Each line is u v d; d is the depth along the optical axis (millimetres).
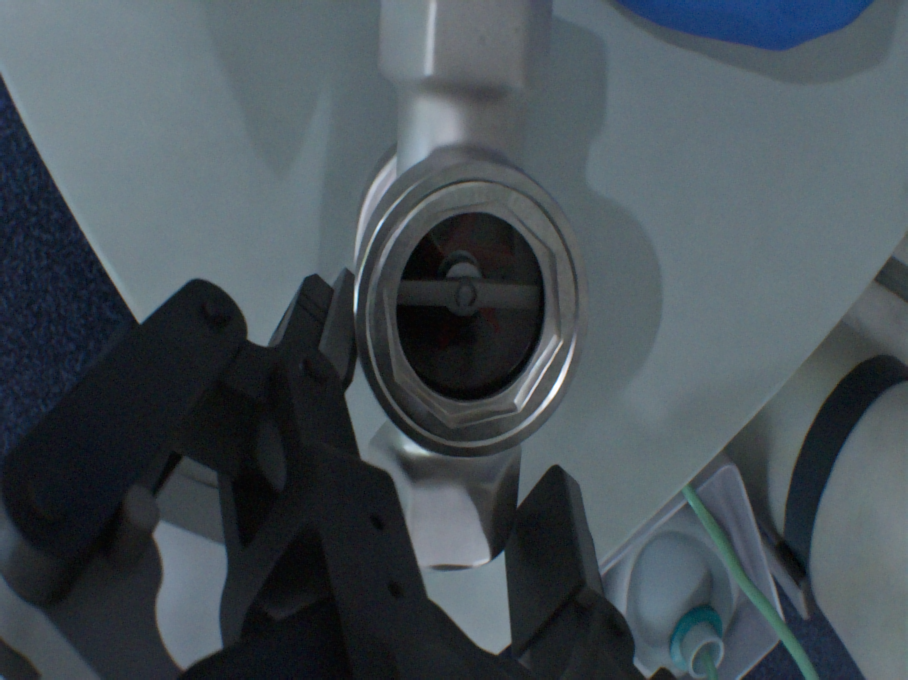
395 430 164
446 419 141
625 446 212
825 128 194
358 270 135
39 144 170
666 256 198
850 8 133
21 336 966
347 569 89
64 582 65
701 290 202
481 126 141
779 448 434
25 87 165
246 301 188
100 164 174
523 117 148
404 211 129
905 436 332
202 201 180
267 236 185
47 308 962
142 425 83
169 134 175
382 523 98
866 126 195
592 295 199
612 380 206
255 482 121
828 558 367
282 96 176
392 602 88
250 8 169
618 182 192
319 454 101
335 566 91
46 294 956
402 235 130
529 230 134
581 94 184
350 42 175
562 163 189
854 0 131
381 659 80
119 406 82
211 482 900
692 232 198
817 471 386
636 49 183
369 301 132
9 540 60
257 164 180
